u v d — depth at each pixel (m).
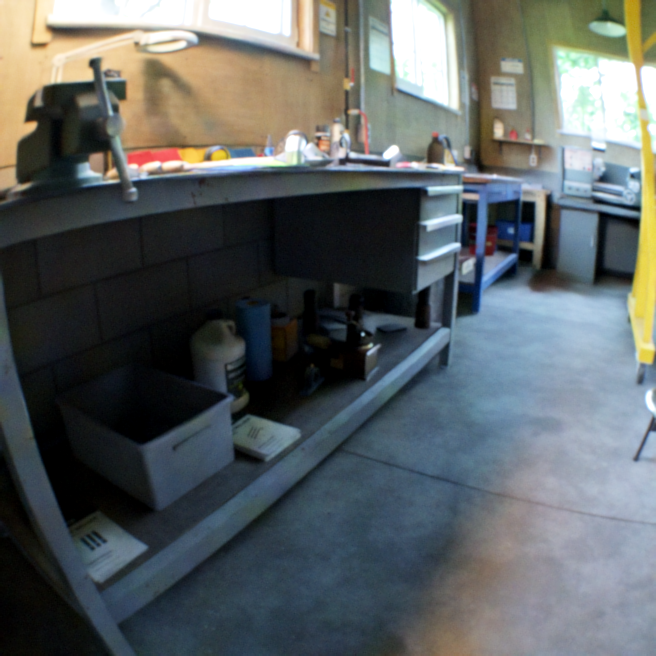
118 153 0.496
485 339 2.615
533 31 3.917
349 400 1.521
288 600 0.991
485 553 1.112
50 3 0.869
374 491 1.394
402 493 1.381
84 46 1.061
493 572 1.042
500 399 1.934
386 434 1.703
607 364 2.245
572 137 4.184
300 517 1.284
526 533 1.166
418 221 1.640
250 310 1.568
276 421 1.396
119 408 1.307
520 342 2.567
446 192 1.758
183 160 1.292
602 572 0.953
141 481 0.978
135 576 0.794
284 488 1.168
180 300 1.693
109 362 1.463
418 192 1.606
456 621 0.903
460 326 2.826
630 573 0.912
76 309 1.320
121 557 0.823
